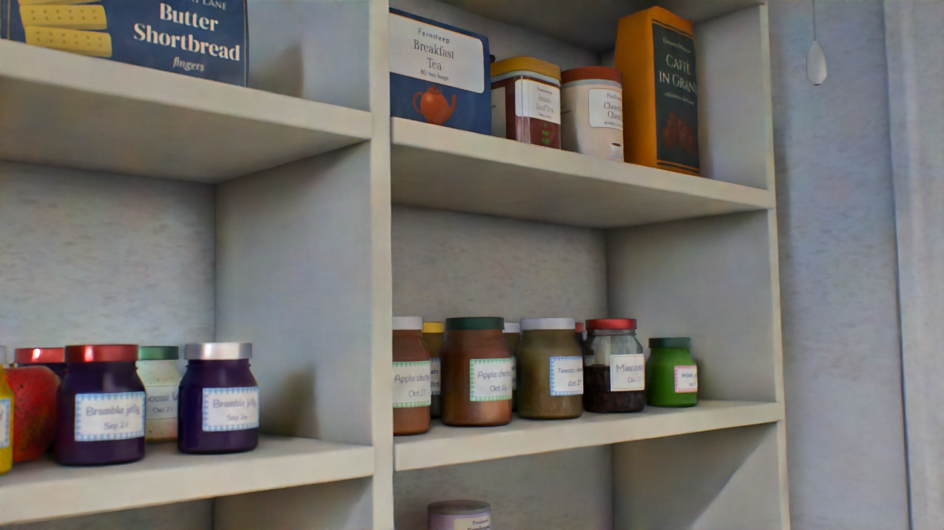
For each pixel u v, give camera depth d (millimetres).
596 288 1421
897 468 1217
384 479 774
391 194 1075
